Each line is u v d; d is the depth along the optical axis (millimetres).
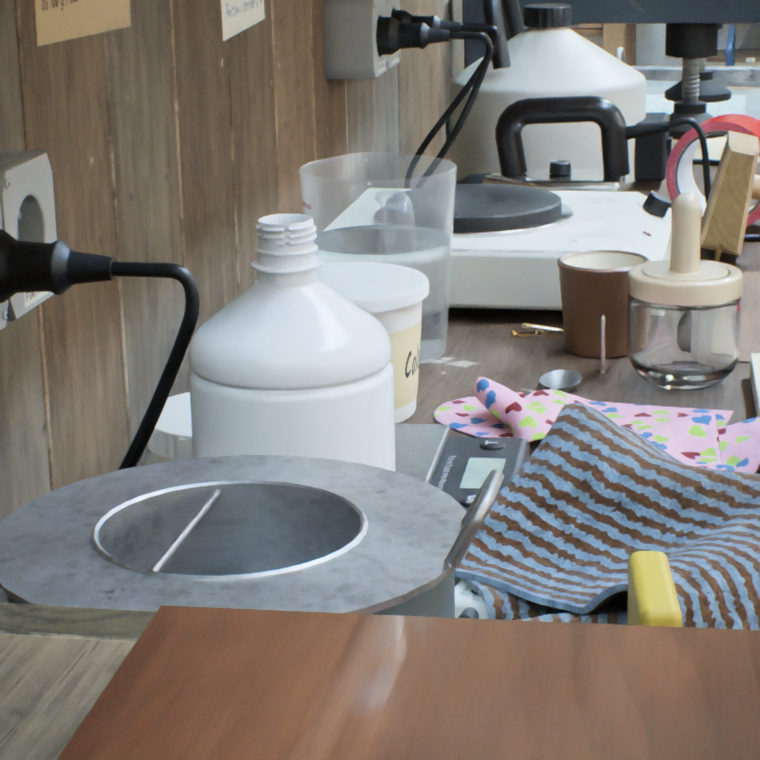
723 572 905
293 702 401
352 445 847
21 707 442
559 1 2490
